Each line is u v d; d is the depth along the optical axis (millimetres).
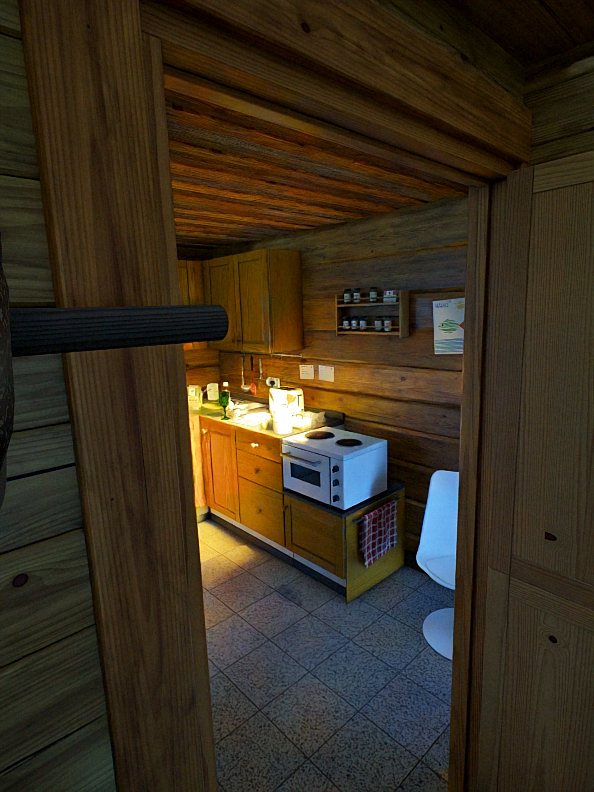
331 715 1935
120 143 473
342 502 2542
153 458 538
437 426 2704
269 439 2928
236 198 2287
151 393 527
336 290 3132
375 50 710
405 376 2819
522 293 1065
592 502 1018
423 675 2128
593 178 928
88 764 545
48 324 306
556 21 936
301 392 3418
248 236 3500
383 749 1779
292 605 2664
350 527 2592
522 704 1217
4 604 464
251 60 588
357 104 729
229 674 2172
